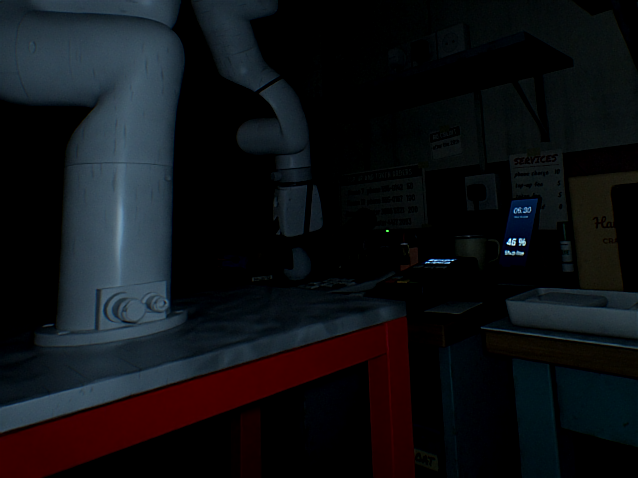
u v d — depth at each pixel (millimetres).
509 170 1082
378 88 1081
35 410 270
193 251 1718
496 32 1132
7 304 1989
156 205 449
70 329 403
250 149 892
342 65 1496
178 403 328
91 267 410
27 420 267
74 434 283
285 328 409
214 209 1703
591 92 970
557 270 939
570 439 494
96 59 438
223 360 354
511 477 603
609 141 939
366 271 880
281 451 901
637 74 914
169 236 466
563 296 523
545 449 477
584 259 700
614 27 949
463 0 1204
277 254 1452
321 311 476
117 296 400
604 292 531
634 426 434
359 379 794
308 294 593
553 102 1023
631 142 912
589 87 974
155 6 519
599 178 698
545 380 482
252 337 383
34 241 2333
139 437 308
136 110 443
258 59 834
